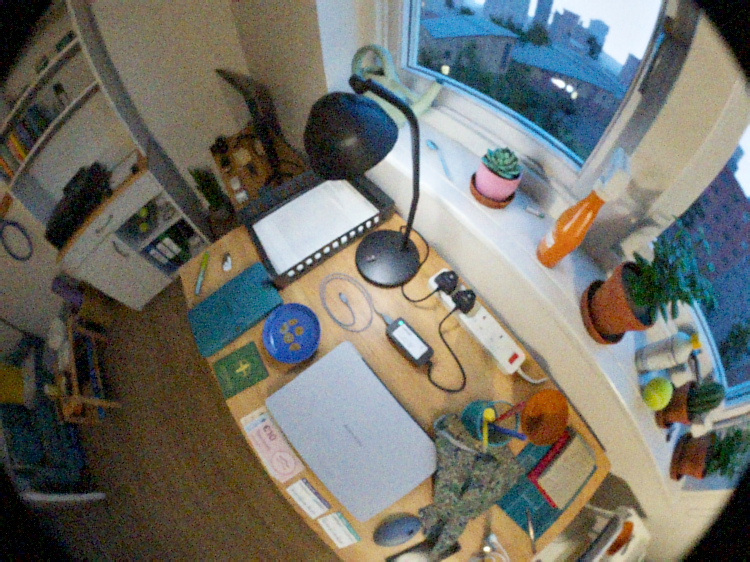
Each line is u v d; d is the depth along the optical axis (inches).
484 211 16.85
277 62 28.28
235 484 33.96
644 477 8.92
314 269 22.95
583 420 16.78
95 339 41.41
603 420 14.07
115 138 29.96
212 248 24.35
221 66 36.93
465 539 11.71
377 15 16.42
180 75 31.95
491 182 15.07
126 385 40.89
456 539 11.24
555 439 13.58
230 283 21.26
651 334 11.66
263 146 30.85
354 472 14.51
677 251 6.57
